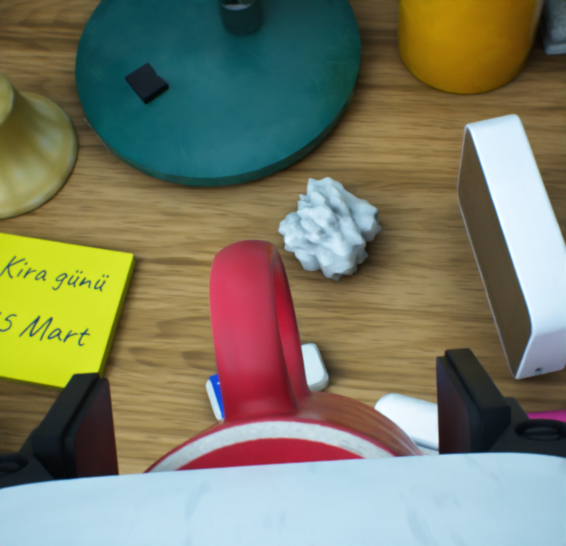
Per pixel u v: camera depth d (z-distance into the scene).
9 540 0.118
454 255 0.497
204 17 0.542
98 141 0.545
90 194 0.531
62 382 0.476
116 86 0.531
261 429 0.187
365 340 0.482
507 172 0.431
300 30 0.536
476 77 0.521
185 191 0.526
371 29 0.561
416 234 0.504
